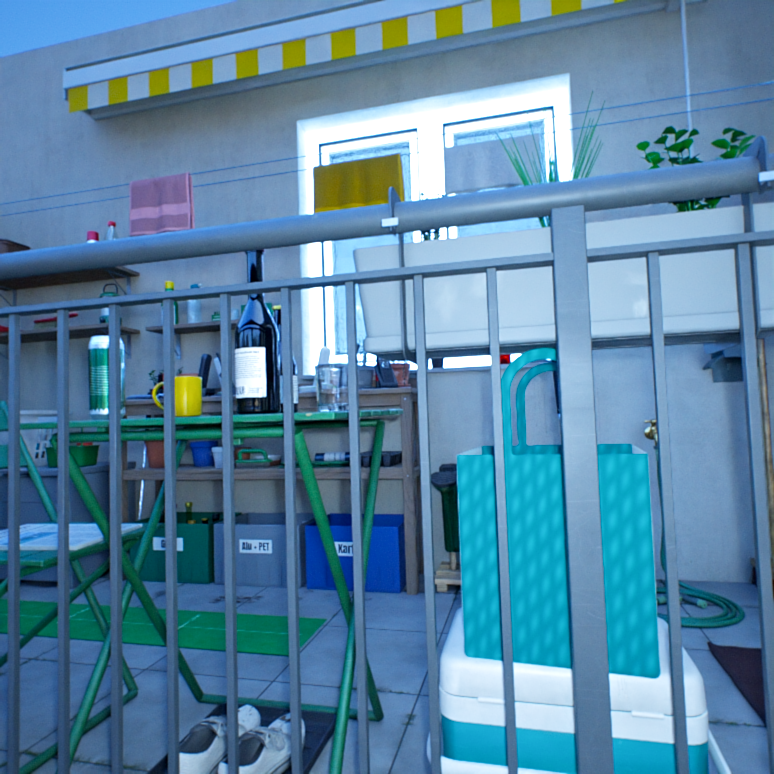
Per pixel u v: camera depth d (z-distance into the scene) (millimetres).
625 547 756
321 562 2270
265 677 1505
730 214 693
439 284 786
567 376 681
